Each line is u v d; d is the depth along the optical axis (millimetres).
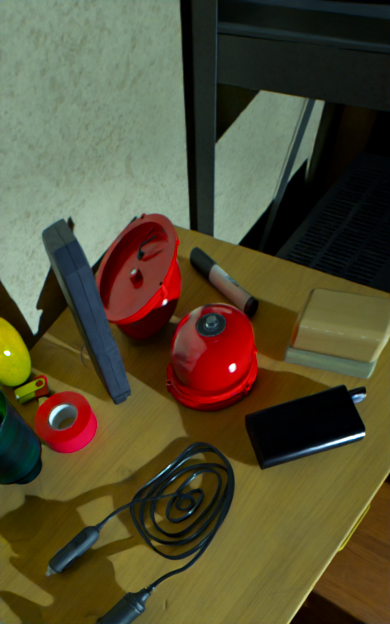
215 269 348
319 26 300
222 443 317
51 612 305
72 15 269
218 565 290
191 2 321
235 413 322
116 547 309
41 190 320
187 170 442
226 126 454
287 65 319
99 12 282
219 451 309
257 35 315
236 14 324
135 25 307
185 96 383
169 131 391
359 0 299
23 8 246
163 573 296
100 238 396
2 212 305
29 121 284
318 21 302
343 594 1042
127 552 306
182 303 366
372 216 560
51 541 322
